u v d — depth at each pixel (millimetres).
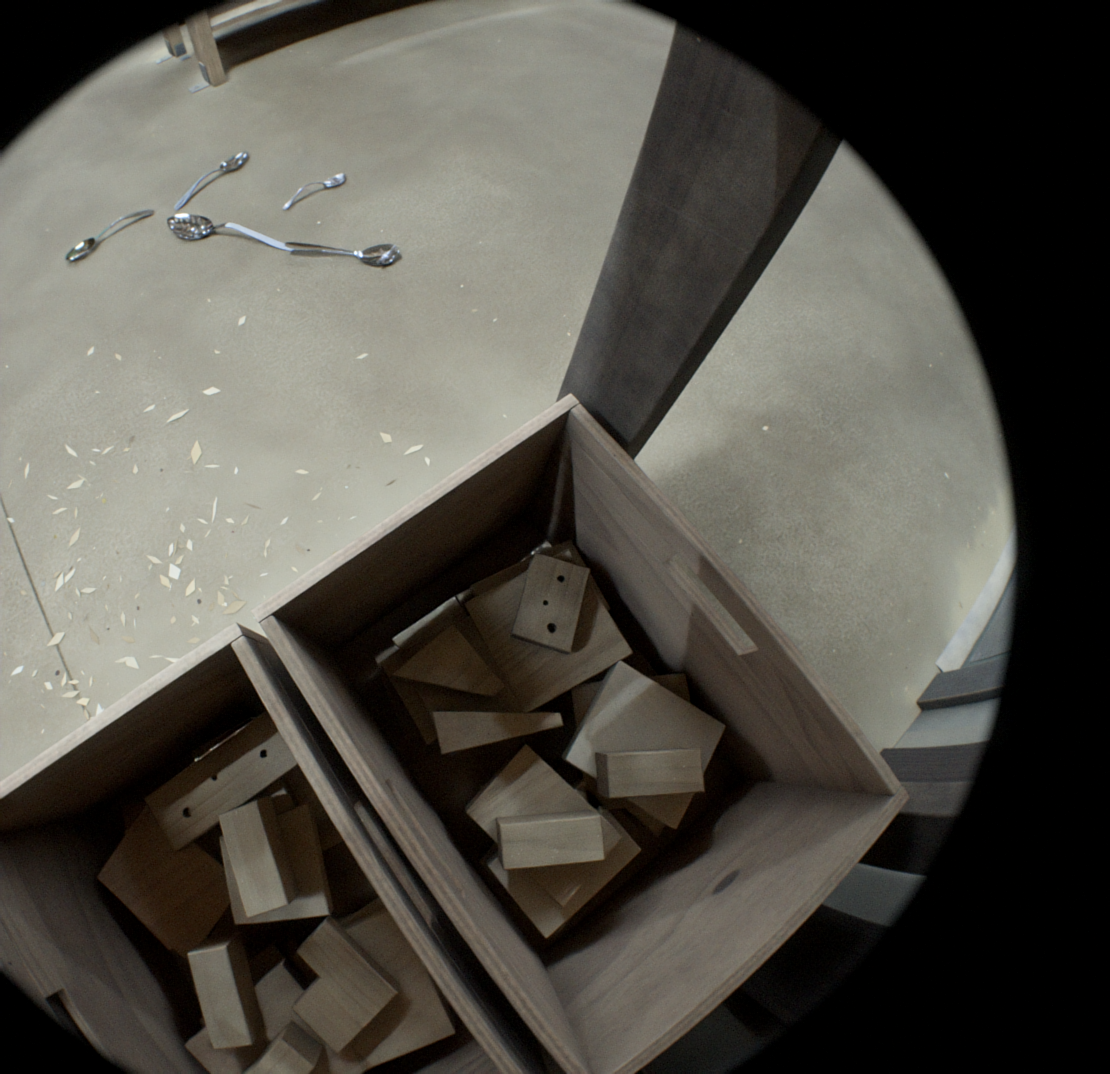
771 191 212
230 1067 405
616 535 487
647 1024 309
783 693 393
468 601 537
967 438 796
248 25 1280
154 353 878
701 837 496
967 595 709
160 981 462
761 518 757
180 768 570
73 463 815
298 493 786
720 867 425
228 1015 391
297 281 917
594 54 1163
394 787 398
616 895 510
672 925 398
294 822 458
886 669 681
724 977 301
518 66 1137
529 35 1197
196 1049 410
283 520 771
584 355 414
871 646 693
